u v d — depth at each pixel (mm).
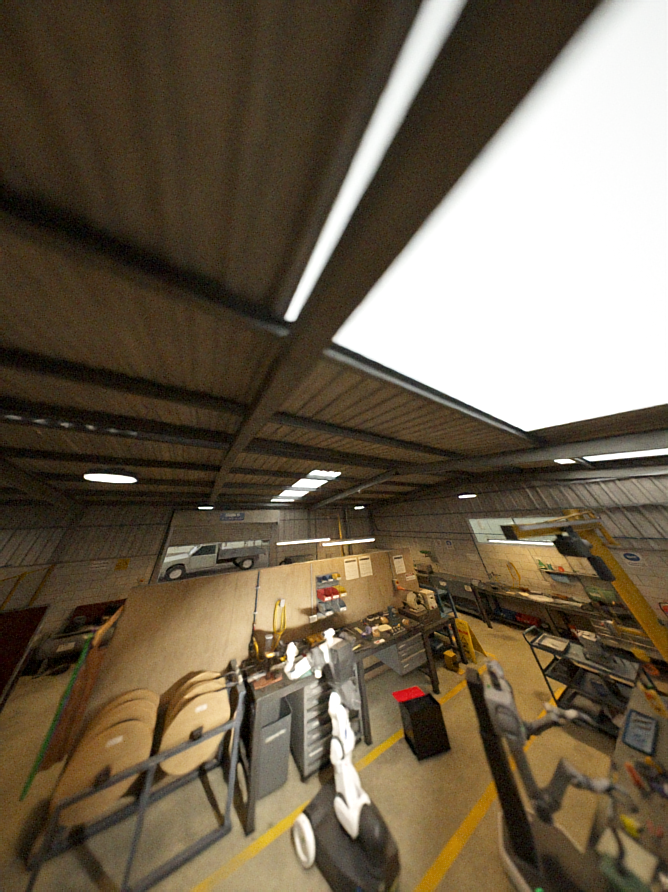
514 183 545
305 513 7594
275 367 1119
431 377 1395
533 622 4029
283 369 842
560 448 2407
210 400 1749
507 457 2822
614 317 927
